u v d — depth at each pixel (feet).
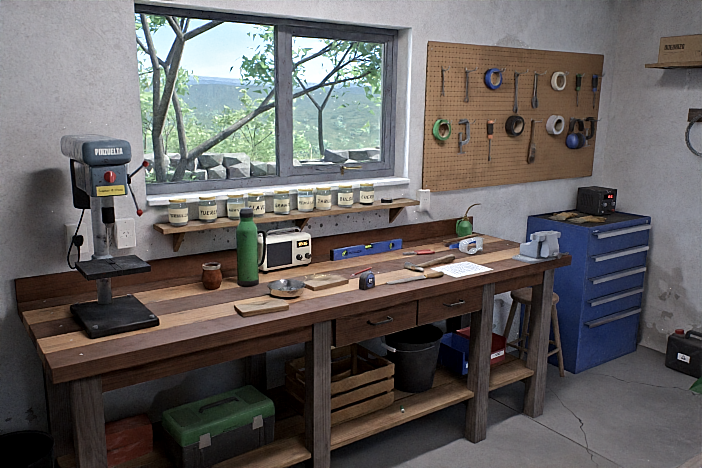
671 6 12.504
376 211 10.511
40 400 7.899
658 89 12.891
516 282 9.693
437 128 10.716
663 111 12.855
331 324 7.712
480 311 9.318
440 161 11.062
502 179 12.108
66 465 7.651
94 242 7.024
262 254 8.720
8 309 7.492
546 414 10.720
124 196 8.033
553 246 9.488
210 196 8.402
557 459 9.385
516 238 12.797
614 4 13.244
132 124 7.928
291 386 8.970
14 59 7.061
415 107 10.592
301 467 9.091
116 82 7.727
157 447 8.044
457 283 8.625
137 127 7.971
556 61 12.392
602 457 9.460
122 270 6.507
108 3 7.516
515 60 11.705
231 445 7.761
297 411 8.915
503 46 11.553
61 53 7.321
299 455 7.887
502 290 9.530
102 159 6.288
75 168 6.894
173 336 6.464
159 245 8.421
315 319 7.309
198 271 8.729
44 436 7.670
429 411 9.110
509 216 12.542
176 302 7.540
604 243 12.059
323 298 7.748
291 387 8.973
